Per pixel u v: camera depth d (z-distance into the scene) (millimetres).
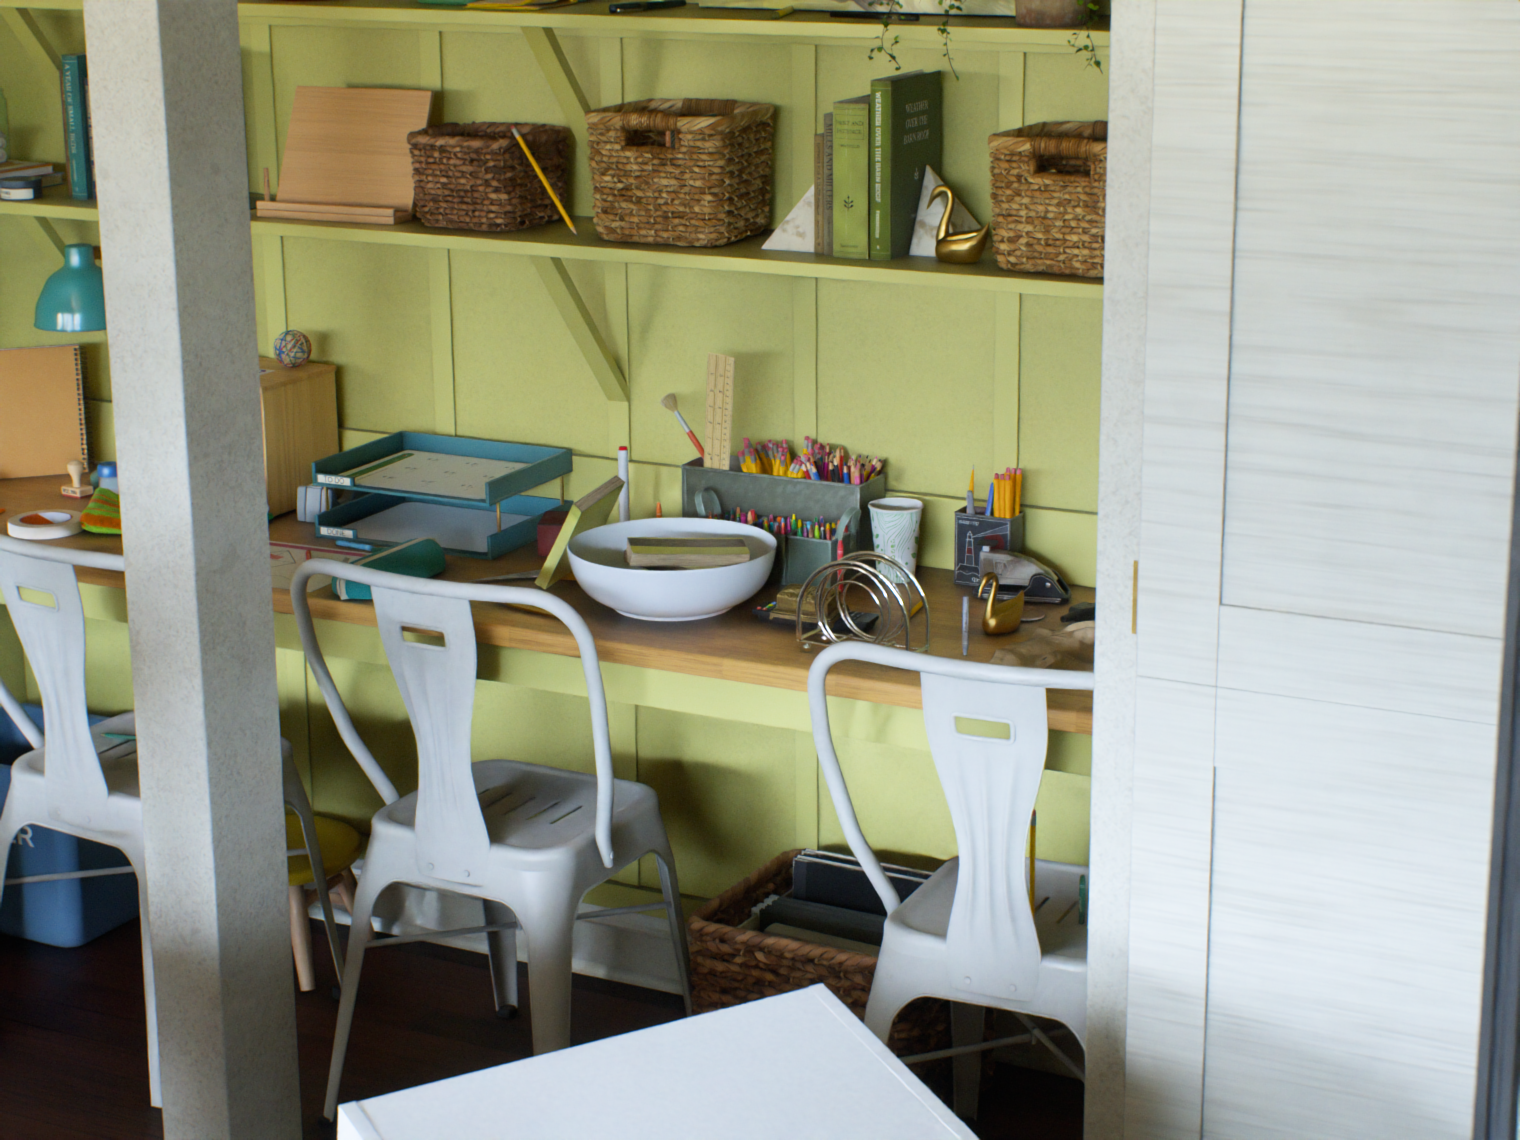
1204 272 2728
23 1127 4074
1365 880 2814
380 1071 4239
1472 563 2685
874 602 3934
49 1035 4375
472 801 3867
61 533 4318
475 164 4078
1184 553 2808
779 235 3934
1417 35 2588
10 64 4711
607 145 3958
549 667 3899
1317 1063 2887
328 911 4425
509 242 4032
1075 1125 4048
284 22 4410
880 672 3620
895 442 4109
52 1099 4160
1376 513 2716
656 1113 2453
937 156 3934
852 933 4065
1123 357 2886
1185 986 2925
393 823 3974
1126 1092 2988
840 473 4125
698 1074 2511
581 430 4359
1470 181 2598
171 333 3461
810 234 3913
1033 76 3873
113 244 3470
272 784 3736
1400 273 2649
